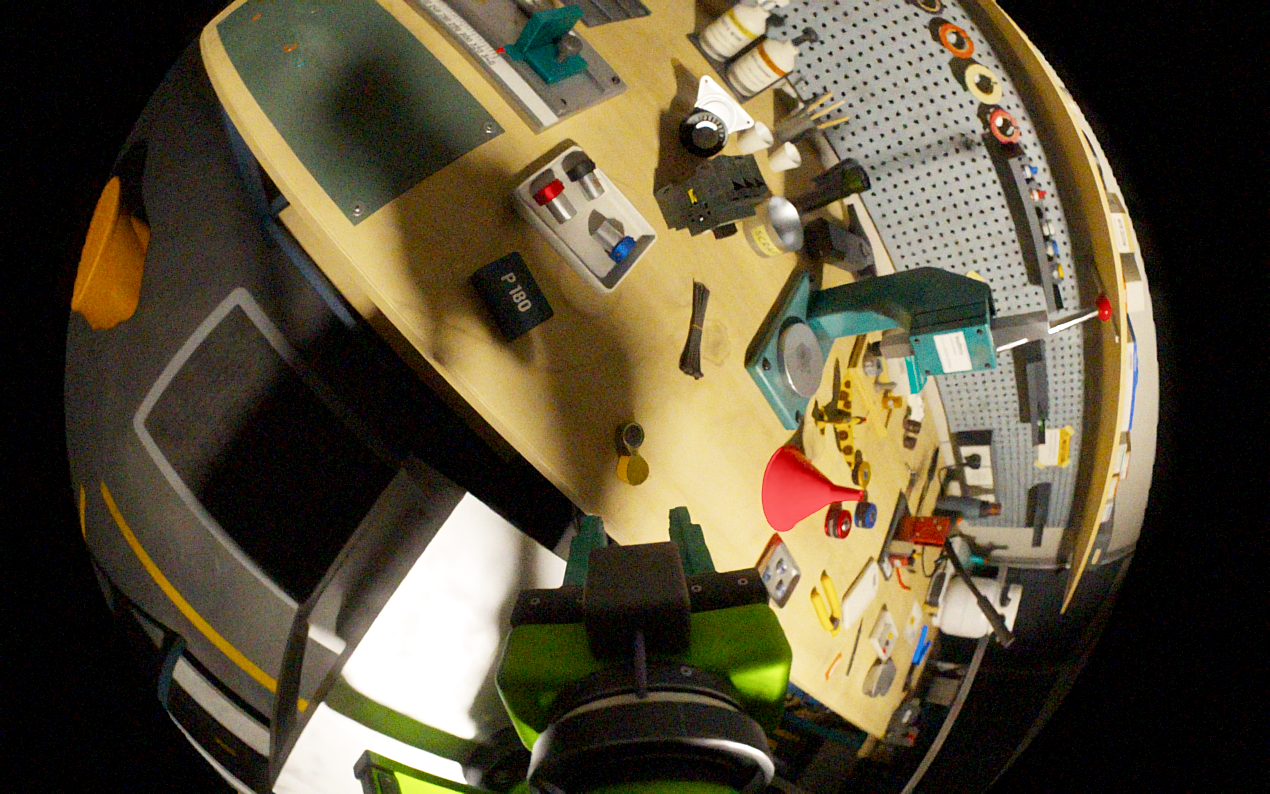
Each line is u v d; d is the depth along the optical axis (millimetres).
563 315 372
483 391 327
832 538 598
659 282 436
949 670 1034
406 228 299
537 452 348
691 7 550
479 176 335
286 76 229
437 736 359
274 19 200
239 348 837
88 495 395
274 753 280
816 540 571
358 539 867
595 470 377
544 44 344
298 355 933
